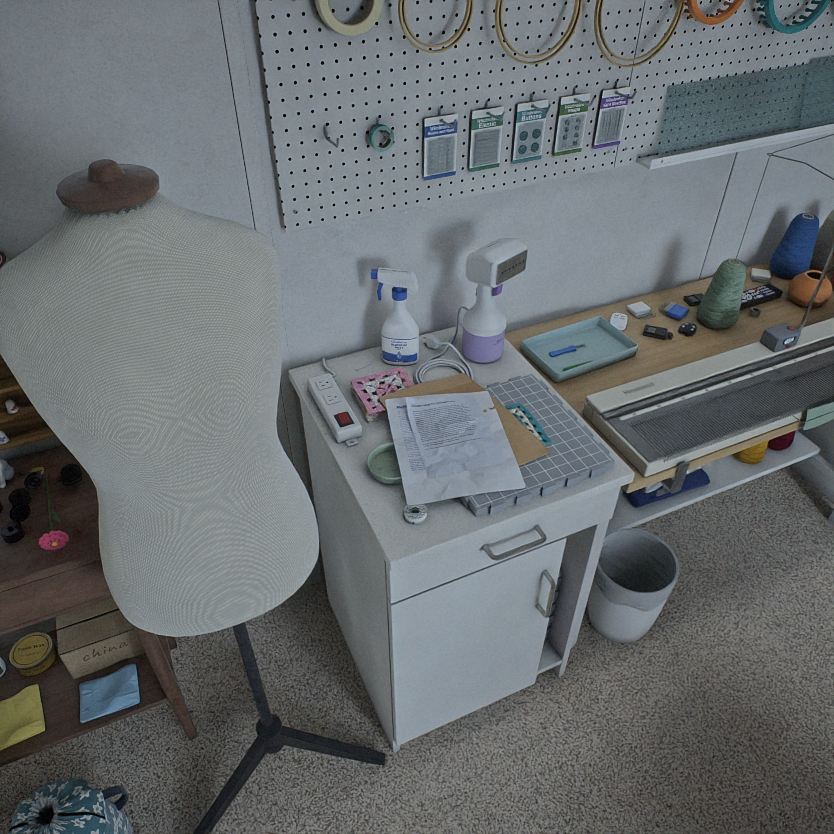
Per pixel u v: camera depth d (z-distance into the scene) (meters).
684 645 1.950
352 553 1.490
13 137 1.102
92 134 1.145
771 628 1.994
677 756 1.729
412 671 1.477
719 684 1.871
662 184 1.730
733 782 1.685
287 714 1.809
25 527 1.282
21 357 0.813
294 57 1.183
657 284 1.946
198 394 0.868
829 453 2.304
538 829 1.607
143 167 0.823
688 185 1.769
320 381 1.486
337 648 1.941
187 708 1.704
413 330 1.525
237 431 0.928
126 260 0.799
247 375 0.889
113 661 1.657
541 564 1.432
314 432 1.505
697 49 1.510
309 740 1.664
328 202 1.367
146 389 0.841
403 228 1.497
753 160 1.812
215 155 1.246
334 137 1.294
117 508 1.000
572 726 1.782
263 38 1.146
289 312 1.505
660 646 1.951
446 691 1.603
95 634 1.602
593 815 1.630
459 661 1.540
